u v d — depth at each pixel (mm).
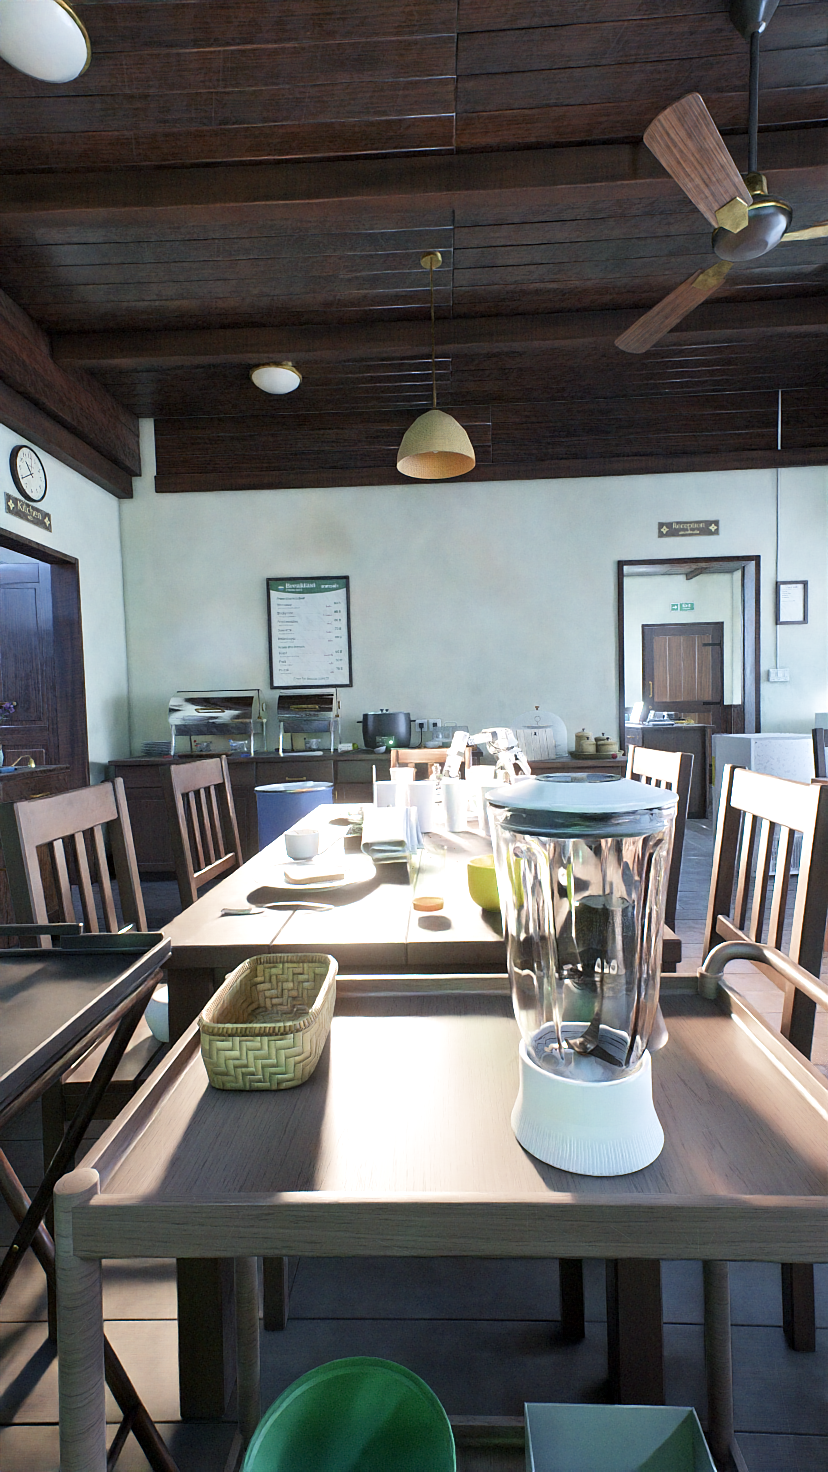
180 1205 501
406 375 4420
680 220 3103
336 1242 498
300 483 4924
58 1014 790
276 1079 675
